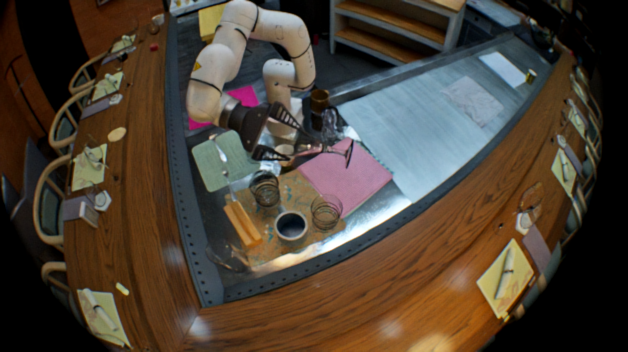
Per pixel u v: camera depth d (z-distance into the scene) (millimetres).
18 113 1378
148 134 861
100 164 756
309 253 603
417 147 878
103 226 590
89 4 1523
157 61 1285
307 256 596
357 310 410
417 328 359
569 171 530
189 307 411
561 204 452
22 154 1316
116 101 1090
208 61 490
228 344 341
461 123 944
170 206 638
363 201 709
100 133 931
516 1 2880
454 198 599
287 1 2989
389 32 2376
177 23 1914
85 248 502
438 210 581
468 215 546
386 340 353
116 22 1786
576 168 520
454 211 568
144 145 819
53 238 533
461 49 1379
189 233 604
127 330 313
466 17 2264
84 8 1511
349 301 432
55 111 1826
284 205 719
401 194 716
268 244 625
